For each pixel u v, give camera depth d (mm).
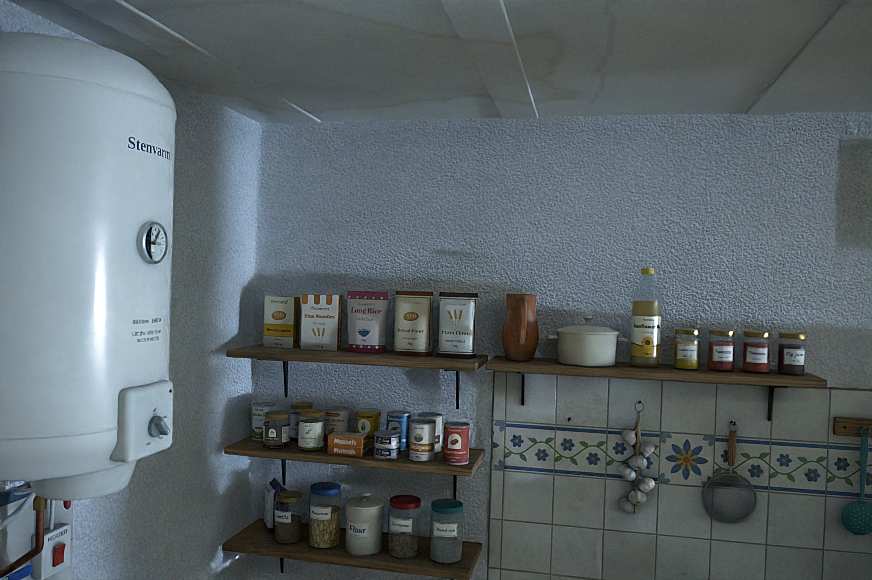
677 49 1505
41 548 1310
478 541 2203
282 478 2318
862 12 1249
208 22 1425
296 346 2230
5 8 1321
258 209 2359
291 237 2335
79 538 1564
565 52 1552
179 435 1949
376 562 2009
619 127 2109
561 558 2137
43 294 997
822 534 1979
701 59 1567
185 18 1405
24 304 987
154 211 1133
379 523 2082
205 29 1467
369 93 1945
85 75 1020
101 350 1048
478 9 1303
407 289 2251
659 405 2075
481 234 2200
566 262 2144
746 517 2003
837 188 1980
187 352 1978
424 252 2238
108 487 1116
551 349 2155
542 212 2158
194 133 1975
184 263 1950
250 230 2325
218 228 2122
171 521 1920
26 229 986
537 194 2162
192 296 1995
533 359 2091
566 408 2133
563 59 1601
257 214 2359
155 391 1129
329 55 1620
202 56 1628
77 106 1014
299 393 2329
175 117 1222
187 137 1942
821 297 1990
